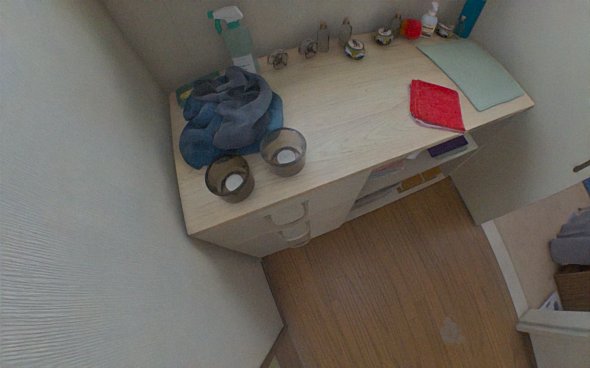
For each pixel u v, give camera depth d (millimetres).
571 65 395
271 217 577
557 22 366
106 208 256
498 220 1217
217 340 406
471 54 637
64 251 164
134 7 360
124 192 310
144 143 421
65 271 157
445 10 646
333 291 1161
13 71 118
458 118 519
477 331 1000
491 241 1174
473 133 914
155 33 448
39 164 156
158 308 285
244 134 451
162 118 555
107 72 320
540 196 713
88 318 161
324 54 641
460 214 1254
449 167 1181
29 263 118
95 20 282
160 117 543
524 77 604
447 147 891
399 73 602
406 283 1145
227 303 546
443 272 1146
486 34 672
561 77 452
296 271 1209
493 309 1031
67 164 200
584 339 478
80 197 211
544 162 652
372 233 1255
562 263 1025
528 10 441
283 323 1062
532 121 649
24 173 134
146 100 477
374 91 578
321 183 493
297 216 662
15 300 91
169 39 482
